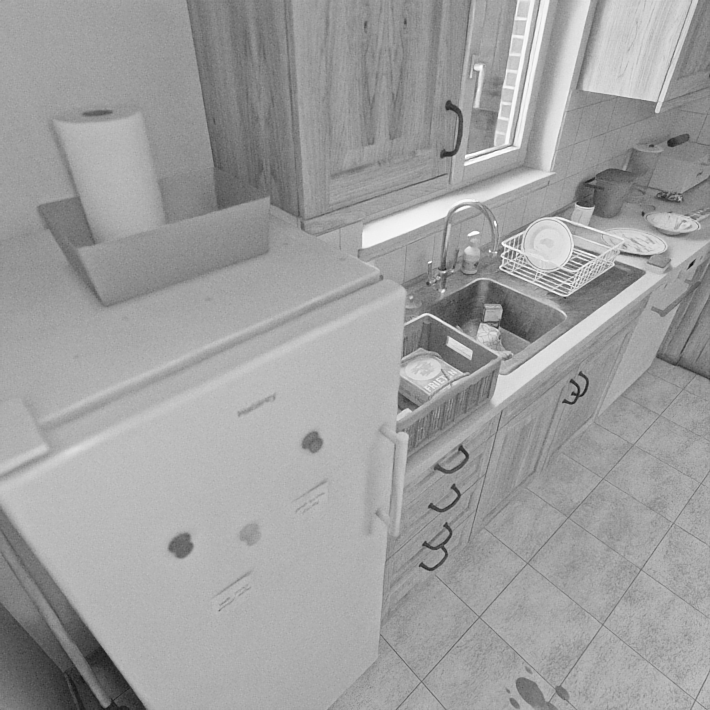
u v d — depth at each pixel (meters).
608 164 2.512
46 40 0.830
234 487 0.713
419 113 1.012
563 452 2.373
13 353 0.632
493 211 1.992
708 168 2.696
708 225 2.280
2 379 0.592
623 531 2.040
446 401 1.169
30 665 1.248
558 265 1.707
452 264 1.806
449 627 1.741
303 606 1.054
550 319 1.745
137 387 0.602
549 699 1.570
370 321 0.747
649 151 2.336
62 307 0.718
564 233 1.775
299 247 0.875
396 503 0.988
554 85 1.998
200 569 0.749
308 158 0.880
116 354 0.631
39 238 0.901
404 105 0.975
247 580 0.850
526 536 2.021
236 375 0.616
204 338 0.659
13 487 0.485
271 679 1.119
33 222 0.940
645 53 1.770
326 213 0.971
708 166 2.679
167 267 0.746
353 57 0.848
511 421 1.556
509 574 1.894
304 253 0.857
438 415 1.264
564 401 1.846
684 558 1.947
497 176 2.116
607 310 1.709
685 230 2.147
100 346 0.644
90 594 0.620
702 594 1.835
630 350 2.217
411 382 1.300
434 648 1.687
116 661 0.720
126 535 0.614
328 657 1.301
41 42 0.827
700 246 2.107
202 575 0.760
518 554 1.959
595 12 1.834
